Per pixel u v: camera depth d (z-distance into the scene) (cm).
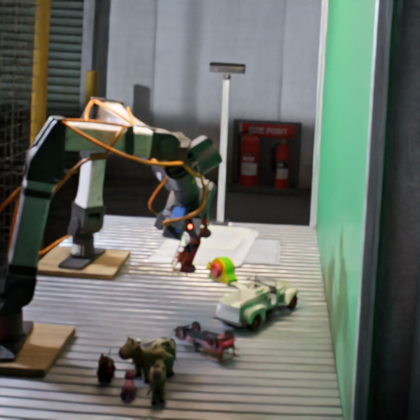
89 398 133.3
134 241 238.5
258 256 231.0
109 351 144.1
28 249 148.9
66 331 158.7
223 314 171.5
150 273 208.1
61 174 149.0
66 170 692.5
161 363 137.6
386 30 98.6
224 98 265.5
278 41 699.7
